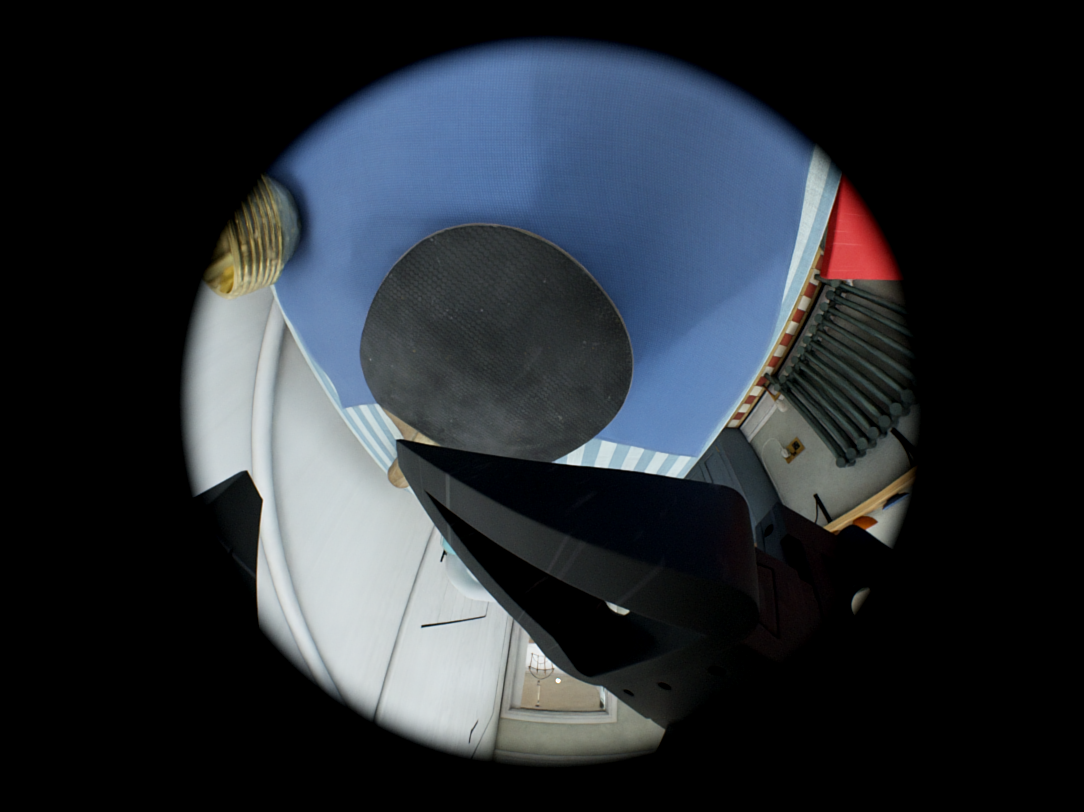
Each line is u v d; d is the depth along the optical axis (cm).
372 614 20.5
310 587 13.0
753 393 112.3
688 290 8.8
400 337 10.0
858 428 49.0
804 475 77.0
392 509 29.6
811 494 70.3
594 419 13.0
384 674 18.1
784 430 95.1
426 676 28.1
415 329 9.7
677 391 12.7
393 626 24.0
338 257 8.2
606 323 9.2
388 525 28.2
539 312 9.1
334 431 19.5
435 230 7.9
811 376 71.1
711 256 7.6
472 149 5.6
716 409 13.3
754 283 7.9
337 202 6.3
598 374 10.9
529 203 7.2
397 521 30.5
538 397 12.1
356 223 7.1
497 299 8.8
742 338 9.9
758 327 9.2
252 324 9.5
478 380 11.6
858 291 42.6
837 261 10.4
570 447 14.8
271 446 12.0
